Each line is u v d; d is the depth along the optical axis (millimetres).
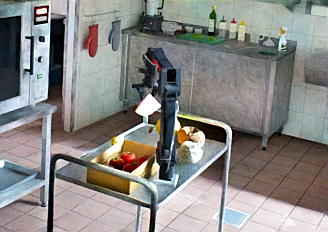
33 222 3405
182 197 3874
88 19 4901
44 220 3438
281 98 4955
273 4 5198
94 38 4879
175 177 2249
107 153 2295
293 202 3917
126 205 3703
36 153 4436
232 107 4925
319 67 4708
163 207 3713
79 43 4837
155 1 5381
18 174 3602
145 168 2204
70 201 3701
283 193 4045
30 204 3622
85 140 4780
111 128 5115
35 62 3322
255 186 4127
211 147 2638
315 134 5141
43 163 3540
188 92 5110
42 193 3576
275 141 5088
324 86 4763
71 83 4870
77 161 2128
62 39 6184
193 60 5043
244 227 3528
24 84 3266
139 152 2395
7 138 4700
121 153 2418
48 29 3382
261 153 4777
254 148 4882
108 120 5325
